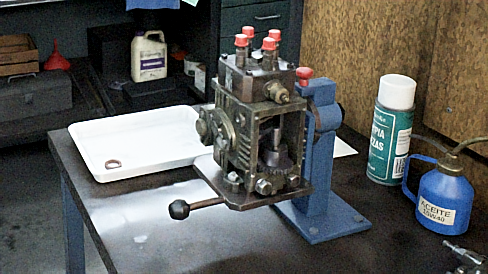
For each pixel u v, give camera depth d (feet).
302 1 4.587
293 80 2.795
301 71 2.967
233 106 2.808
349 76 4.172
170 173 3.697
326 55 4.387
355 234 3.094
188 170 3.726
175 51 11.925
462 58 3.123
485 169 3.211
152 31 10.439
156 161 3.656
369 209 3.296
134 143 4.052
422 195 3.123
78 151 3.985
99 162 3.825
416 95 3.611
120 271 2.872
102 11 11.907
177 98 9.796
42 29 11.593
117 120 4.239
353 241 3.042
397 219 3.205
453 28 3.154
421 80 3.559
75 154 3.948
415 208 3.295
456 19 3.129
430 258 2.907
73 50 11.943
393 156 3.450
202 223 3.213
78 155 3.935
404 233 3.092
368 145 3.969
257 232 3.129
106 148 3.996
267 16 9.246
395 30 3.710
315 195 3.158
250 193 2.893
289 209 3.261
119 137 4.138
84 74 10.861
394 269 2.840
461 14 3.096
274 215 3.265
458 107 3.184
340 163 3.761
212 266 2.890
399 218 3.213
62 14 11.641
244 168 2.791
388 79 3.423
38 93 9.303
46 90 9.344
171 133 4.176
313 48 4.526
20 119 9.277
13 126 9.055
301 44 4.666
